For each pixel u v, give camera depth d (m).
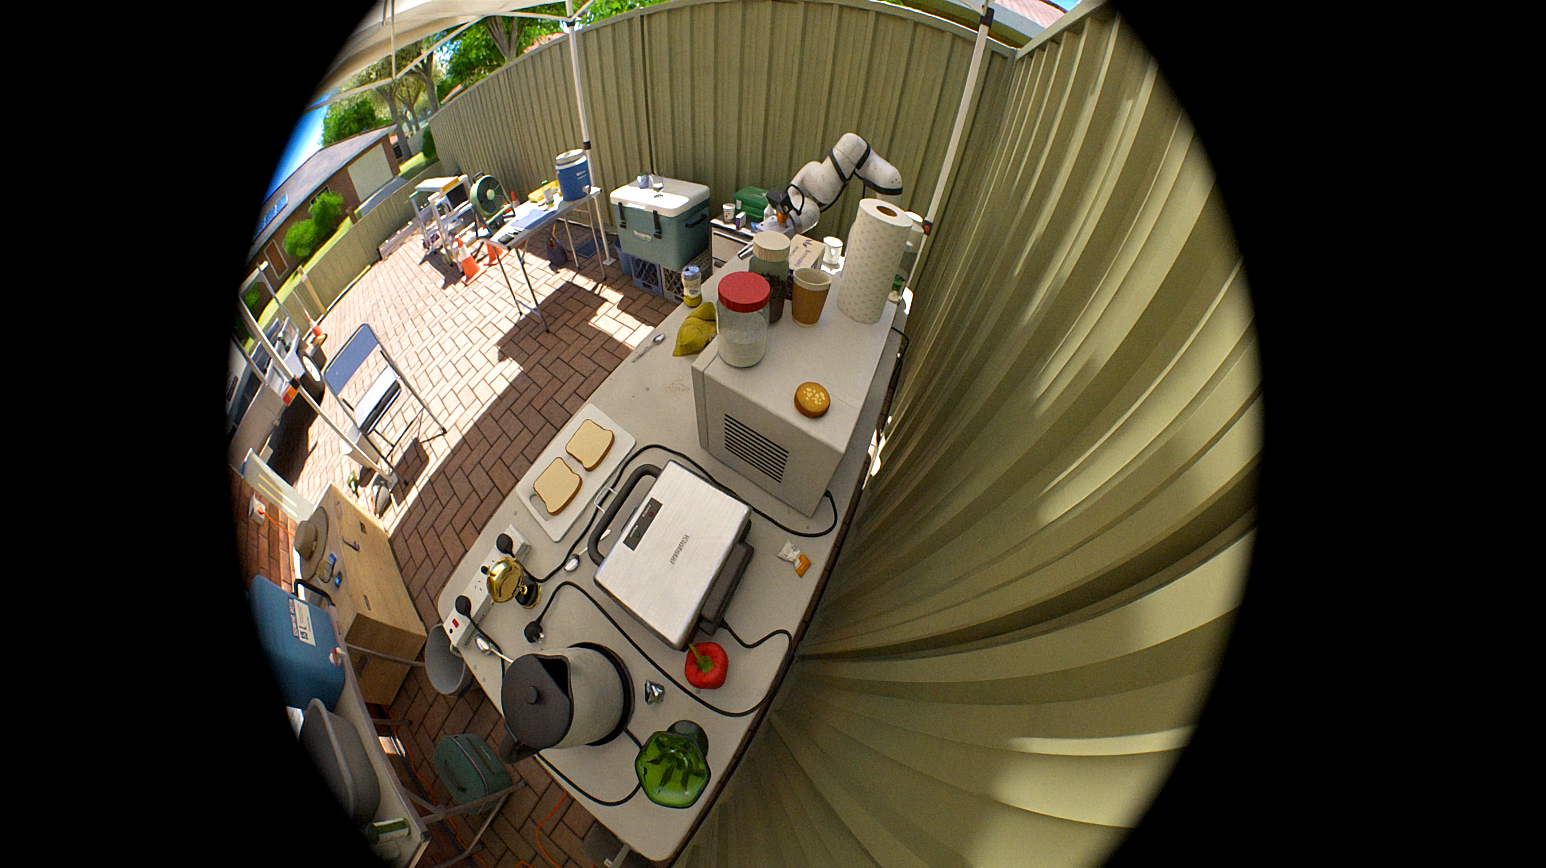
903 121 1.171
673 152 1.951
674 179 1.946
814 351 0.607
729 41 1.256
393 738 0.634
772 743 0.818
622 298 2.299
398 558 1.141
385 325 2.251
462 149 3.172
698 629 0.554
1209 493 0.053
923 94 1.025
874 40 0.953
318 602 0.505
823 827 0.310
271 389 0.812
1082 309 0.271
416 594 1.074
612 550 0.561
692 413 0.842
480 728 0.842
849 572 1.138
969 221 1.217
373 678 0.629
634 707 0.489
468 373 1.869
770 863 0.311
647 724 0.475
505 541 0.570
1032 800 0.099
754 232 1.641
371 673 0.622
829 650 0.744
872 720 0.403
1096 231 0.224
